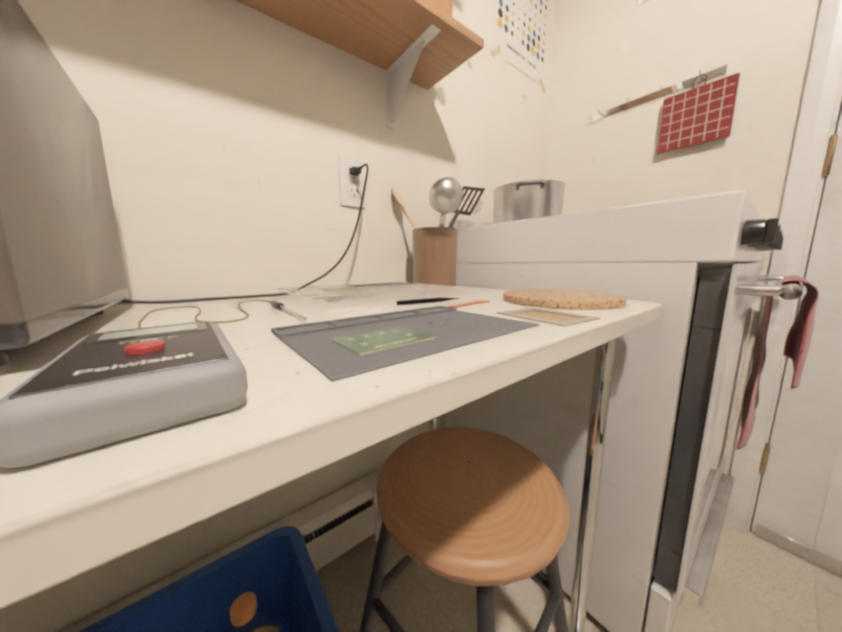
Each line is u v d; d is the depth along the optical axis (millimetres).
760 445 807
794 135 715
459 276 839
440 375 164
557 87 1143
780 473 792
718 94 790
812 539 760
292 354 204
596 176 1068
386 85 718
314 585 460
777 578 728
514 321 303
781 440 785
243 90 547
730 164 803
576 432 613
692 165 864
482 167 972
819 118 677
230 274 571
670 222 457
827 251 696
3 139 169
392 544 824
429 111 812
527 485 444
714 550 605
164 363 116
